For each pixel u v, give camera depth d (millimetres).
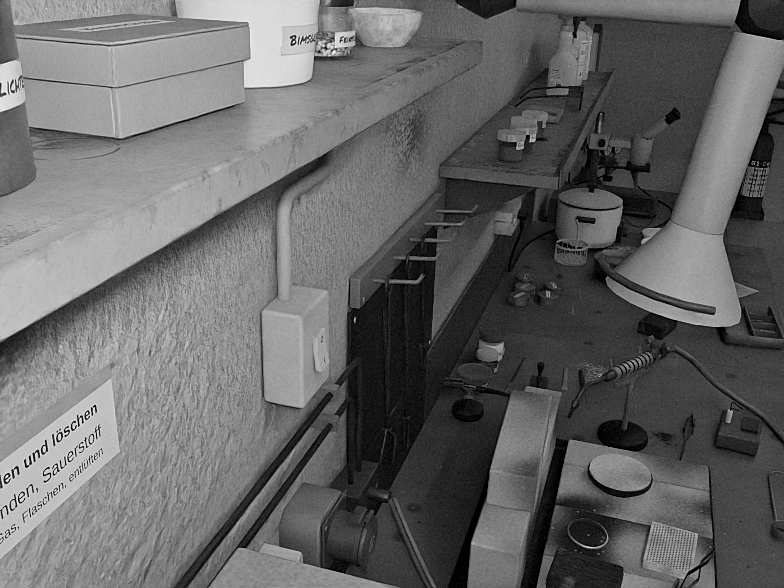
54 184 289
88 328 533
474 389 1543
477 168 1360
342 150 932
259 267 767
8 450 474
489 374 1628
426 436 1496
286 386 799
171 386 645
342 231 972
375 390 1187
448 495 1339
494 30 1668
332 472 1070
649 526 1228
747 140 980
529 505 1112
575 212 2383
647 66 3603
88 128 349
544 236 2543
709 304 1010
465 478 1382
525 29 2039
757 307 2034
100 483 572
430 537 1243
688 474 1352
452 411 1562
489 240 1983
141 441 615
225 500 770
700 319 1006
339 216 955
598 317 1998
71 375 524
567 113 1827
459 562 1175
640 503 1278
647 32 3553
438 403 1605
